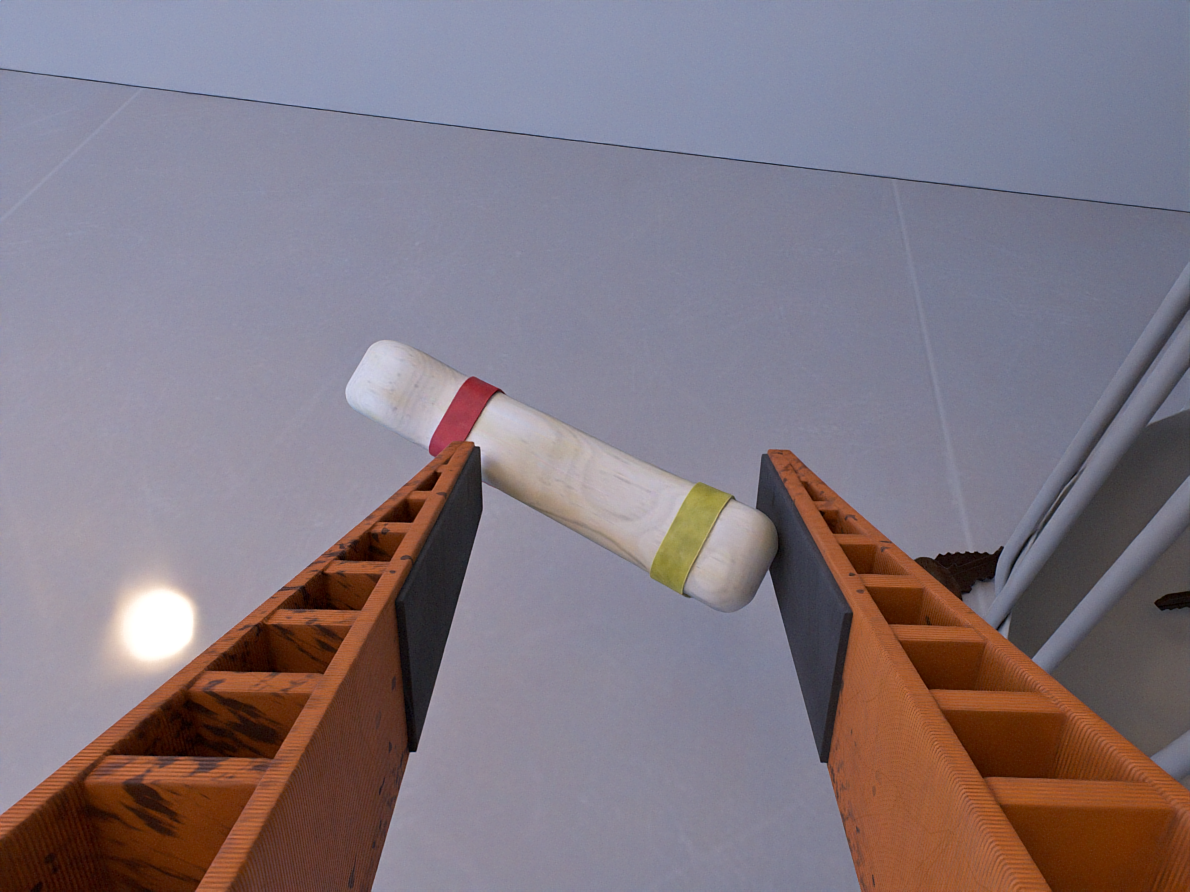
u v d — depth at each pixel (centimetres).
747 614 30.3
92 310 38.8
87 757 6.3
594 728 27.1
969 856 6.0
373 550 10.5
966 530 33.5
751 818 25.6
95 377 36.0
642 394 37.5
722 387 38.1
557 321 40.4
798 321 41.6
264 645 8.3
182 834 6.3
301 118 51.5
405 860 24.2
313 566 9.4
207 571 30.1
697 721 27.5
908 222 48.2
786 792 26.2
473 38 47.8
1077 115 47.1
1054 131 48.0
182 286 40.4
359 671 7.7
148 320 38.6
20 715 26.3
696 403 37.3
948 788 6.4
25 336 37.4
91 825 6.3
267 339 38.3
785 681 28.7
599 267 43.5
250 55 50.3
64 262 41.0
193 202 45.0
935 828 6.6
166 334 38.1
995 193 50.9
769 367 39.2
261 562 30.5
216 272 41.2
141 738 6.7
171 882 6.5
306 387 36.4
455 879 24.0
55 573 29.7
